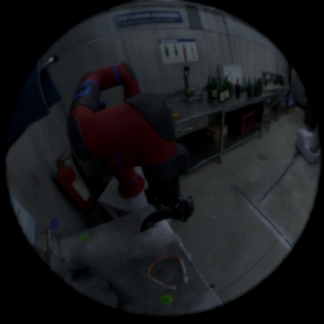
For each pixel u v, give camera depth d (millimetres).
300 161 1617
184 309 259
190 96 1980
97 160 1418
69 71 1210
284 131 2365
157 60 1630
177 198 337
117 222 612
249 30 1713
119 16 1029
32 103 211
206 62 1908
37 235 314
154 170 280
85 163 1367
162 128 243
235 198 1536
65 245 503
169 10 1179
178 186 334
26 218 285
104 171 1523
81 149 207
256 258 893
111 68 457
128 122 221
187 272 389
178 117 1422
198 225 1389
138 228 577
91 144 212
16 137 238
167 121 247
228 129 2374
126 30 1211
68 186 811
